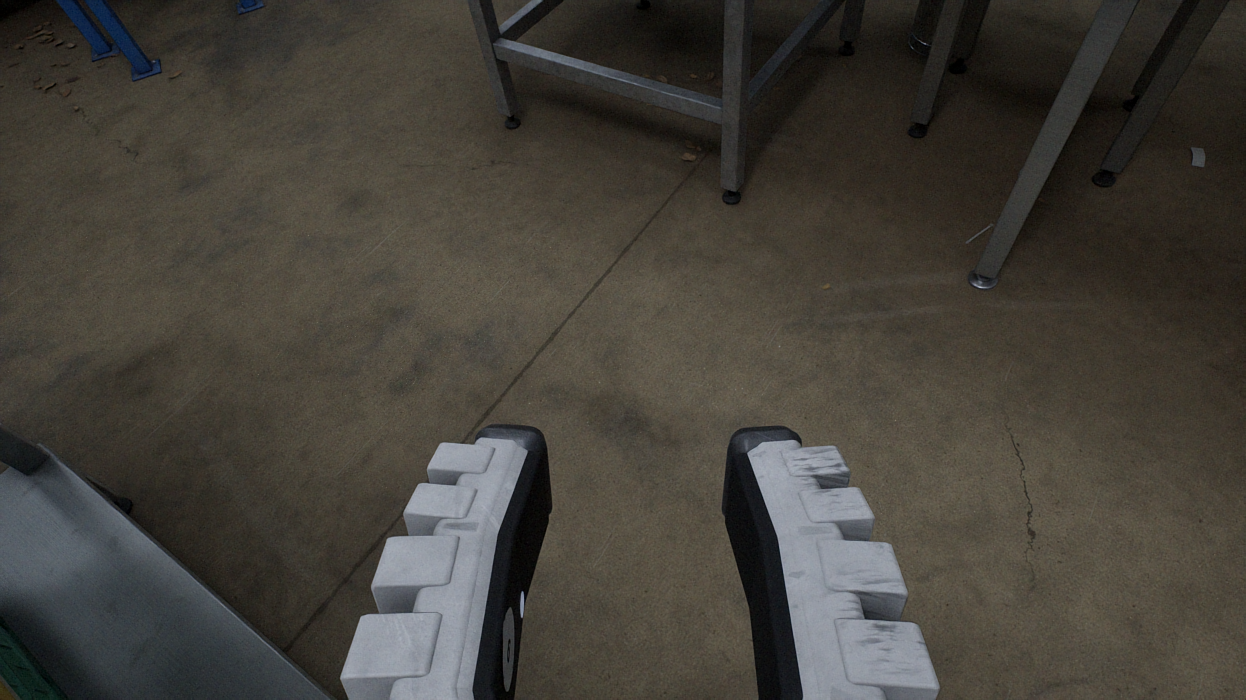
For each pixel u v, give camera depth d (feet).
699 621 3.391
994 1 6.289
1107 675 3.074
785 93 5.829
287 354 4.708
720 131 5.625
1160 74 4.134
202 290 5.173
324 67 6.892
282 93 6.688
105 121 6.723
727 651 3.297
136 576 3.145
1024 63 5.710
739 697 3.176
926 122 5.171
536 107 6.102
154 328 4.992
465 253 5.105
